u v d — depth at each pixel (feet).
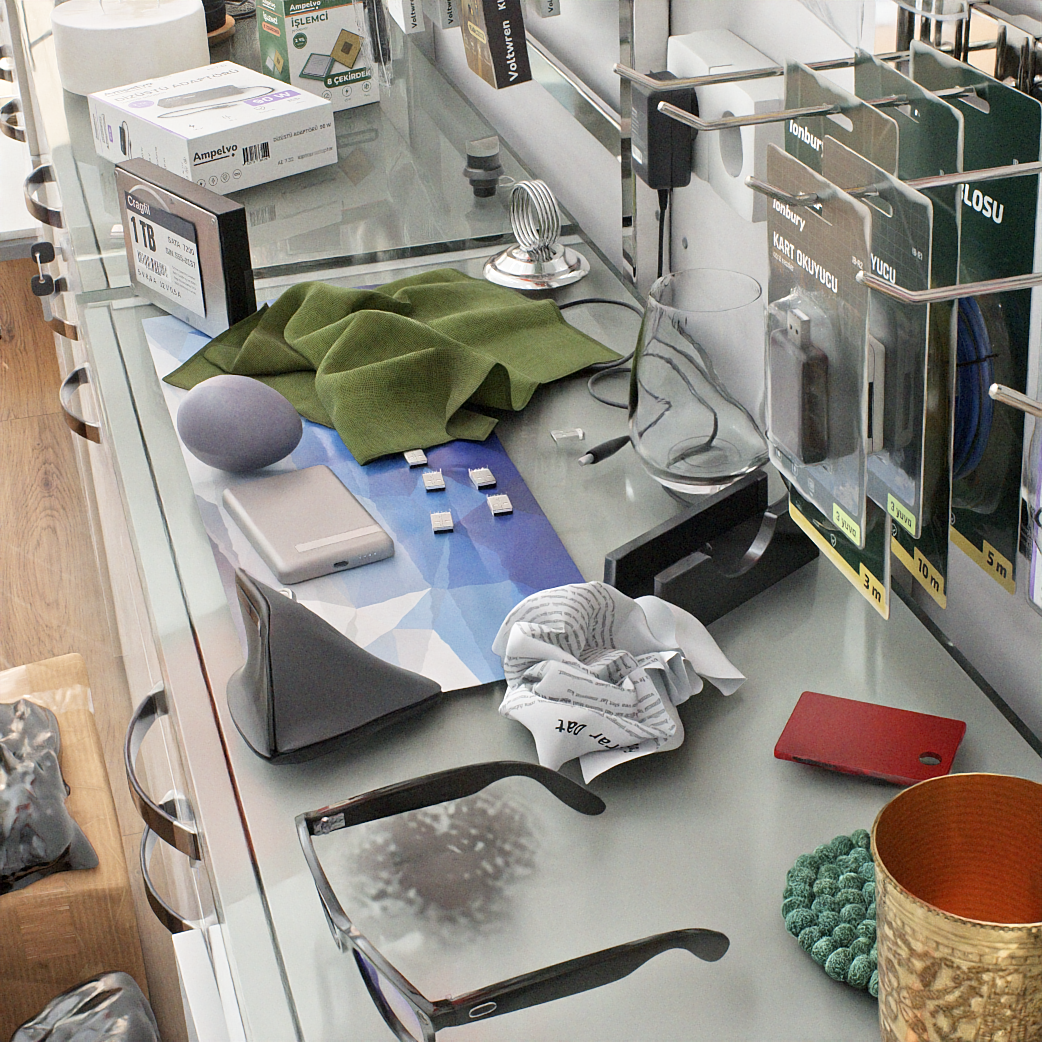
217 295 4.492
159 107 5.592
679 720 3.109
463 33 4.984
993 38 2.984
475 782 2.902
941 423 3.013
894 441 2.693
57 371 12.321
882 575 3.104
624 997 2.694
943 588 3.133
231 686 3.270
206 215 4.401
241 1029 2.980
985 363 3.012
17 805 6.238
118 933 6.335
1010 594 3.399
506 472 3.961
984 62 3.023
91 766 6.793
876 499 2.789
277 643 3.111
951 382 2.947
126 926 6.334
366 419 4.078
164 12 6.317
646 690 3.177
